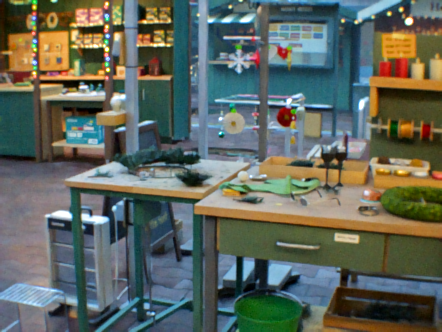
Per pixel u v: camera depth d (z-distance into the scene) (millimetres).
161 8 8058
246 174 2181
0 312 2908
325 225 1746
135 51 2740
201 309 2161
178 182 2179
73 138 6755
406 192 1892
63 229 2800
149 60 8477
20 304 3018
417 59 2180
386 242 1724
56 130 7133
